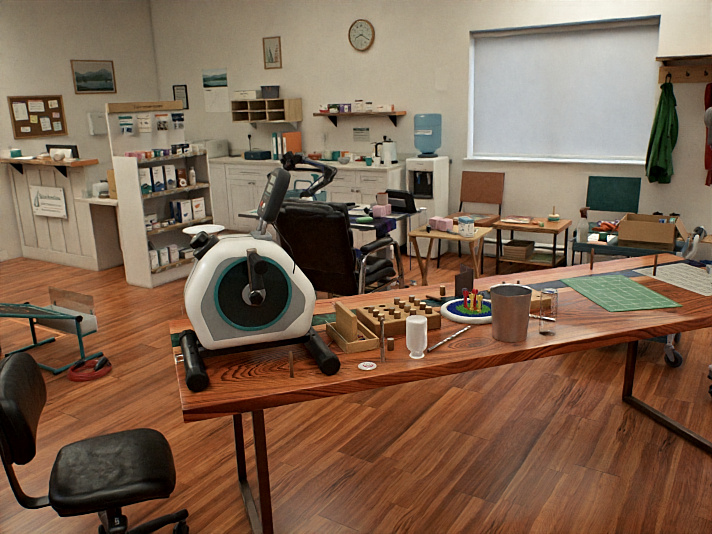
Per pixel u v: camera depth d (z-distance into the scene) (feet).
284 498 8.555
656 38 16.660
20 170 21.114
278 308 6.564
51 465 9.527
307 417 10.671
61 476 6.631
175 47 25.694
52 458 9.713
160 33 25.960
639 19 16.679
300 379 6.360
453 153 20.245
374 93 21.268
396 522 8.001
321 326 7.782
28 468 9.470
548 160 18.609
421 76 20.206
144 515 8.307
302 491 8.692
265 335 6.595
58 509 6.273
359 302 8.617
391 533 7.806
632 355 10.520
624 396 10.788
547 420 10.305
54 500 6.293
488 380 11.783
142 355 13.496
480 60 19.333
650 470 8.885
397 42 20.373
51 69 22.726
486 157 19.973
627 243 12.197
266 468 6.614
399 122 21.022
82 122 23.987
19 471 9.401
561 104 18.358
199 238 6.321
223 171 23.786
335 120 22.256
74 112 23.666
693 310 7.877
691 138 16.532
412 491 8.607
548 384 11.542
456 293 8.688
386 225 14.212
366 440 9.904
